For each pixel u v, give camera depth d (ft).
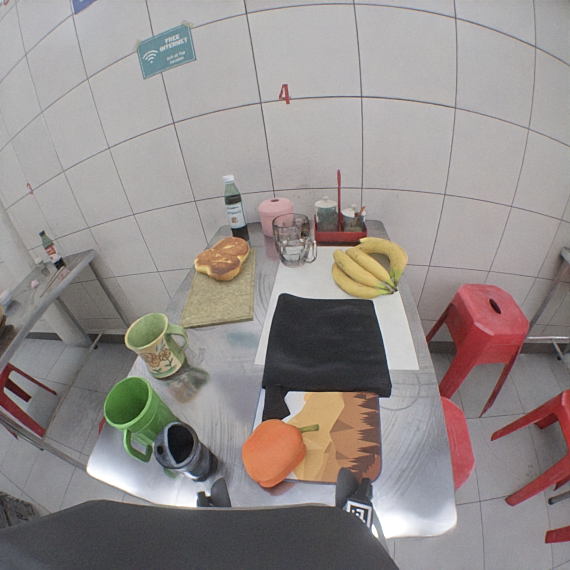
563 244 2.149
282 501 1.005
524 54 0.830
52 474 3.384
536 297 2.895
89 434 3.959
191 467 0.987
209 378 1.513
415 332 1.537
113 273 3.933
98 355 5.372
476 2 0.643
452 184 2.211
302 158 2.382
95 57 1.456
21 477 3.283
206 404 1.394
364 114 1.922
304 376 1.368
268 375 1.377
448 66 1.307
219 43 1.511
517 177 1.861
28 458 3.587
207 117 2.127
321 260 2.211
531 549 1.700
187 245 3.394
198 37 1.451
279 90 1.867
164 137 2.298
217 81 1.826
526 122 1.374
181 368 1.591
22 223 3.208
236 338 1.706
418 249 2.912
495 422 3.138
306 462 1.106
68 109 1.893
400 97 1.702
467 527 2.279
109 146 2.346
